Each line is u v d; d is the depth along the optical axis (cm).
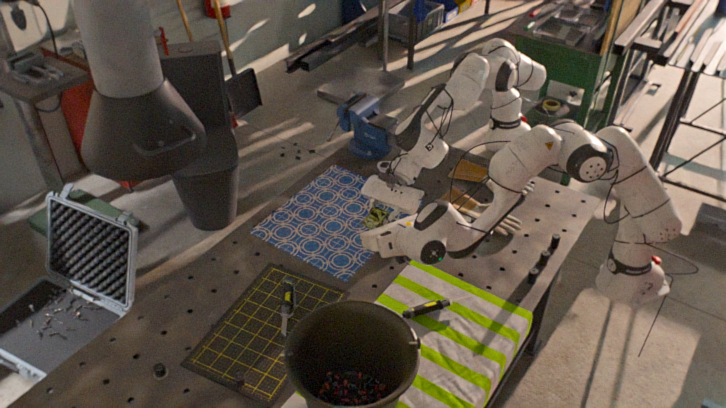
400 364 156.0
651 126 435.3
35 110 309.0
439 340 179.5
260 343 177.6
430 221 162.5
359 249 209.1
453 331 182.1
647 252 181.0
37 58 282.1
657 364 277.1
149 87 142.8
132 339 178.5
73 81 280.1
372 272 200.8
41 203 360.1
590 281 316.7
